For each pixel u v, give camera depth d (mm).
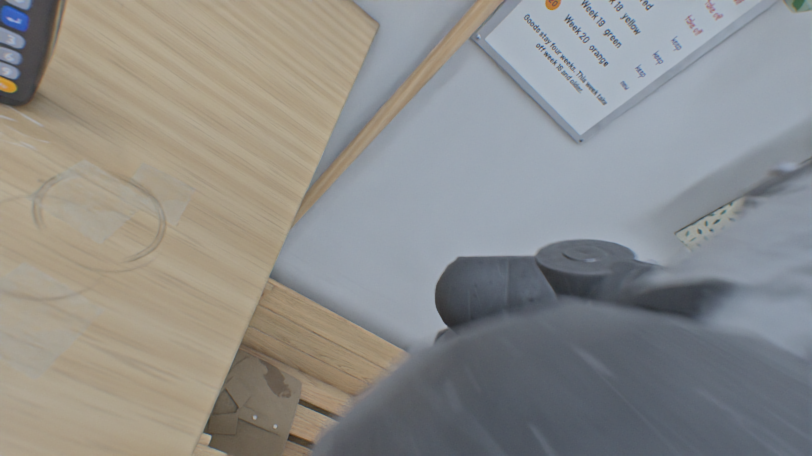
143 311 210
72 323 188
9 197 196
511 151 708
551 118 661
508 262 118
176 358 209
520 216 800
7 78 202
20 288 182
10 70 198
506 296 113
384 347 1062
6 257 184
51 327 182
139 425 185
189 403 203
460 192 776
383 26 593
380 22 590
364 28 548
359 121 698
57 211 207
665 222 775
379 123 644
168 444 189
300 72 404
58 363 177
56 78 241
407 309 1031
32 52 194
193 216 254
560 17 553
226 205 274
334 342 1080
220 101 317
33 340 176
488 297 113
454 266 122
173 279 228
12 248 187
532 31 569
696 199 734
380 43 609
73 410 173
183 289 229
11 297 178
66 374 177
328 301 1041
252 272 261
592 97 622
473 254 881
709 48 559
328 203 826
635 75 594
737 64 577
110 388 185
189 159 273
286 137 344
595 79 603
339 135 720
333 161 713
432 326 1069
